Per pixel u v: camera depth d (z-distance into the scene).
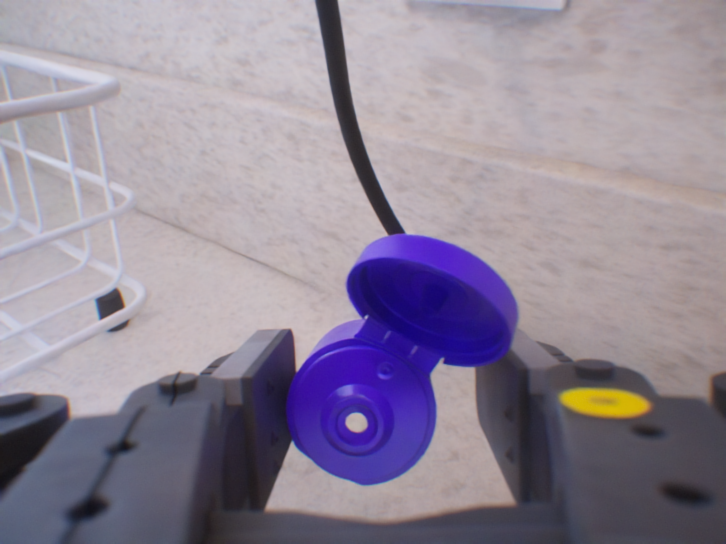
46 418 0.063
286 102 0.287
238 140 0.300
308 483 0.200
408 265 0.085
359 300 0.093
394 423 0.098
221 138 0.309
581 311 0.218
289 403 0.100
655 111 0.191
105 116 0.373
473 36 0.218
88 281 0.318
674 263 0.189
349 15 0.248
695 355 0.198
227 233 0.344
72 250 0.301
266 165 0.295
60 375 0.248
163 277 0.323
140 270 0.329
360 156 0.186
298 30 0.269
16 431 0.059
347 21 0.250
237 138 0.300
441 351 0.096
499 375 0.090
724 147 0.183
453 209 0.235
